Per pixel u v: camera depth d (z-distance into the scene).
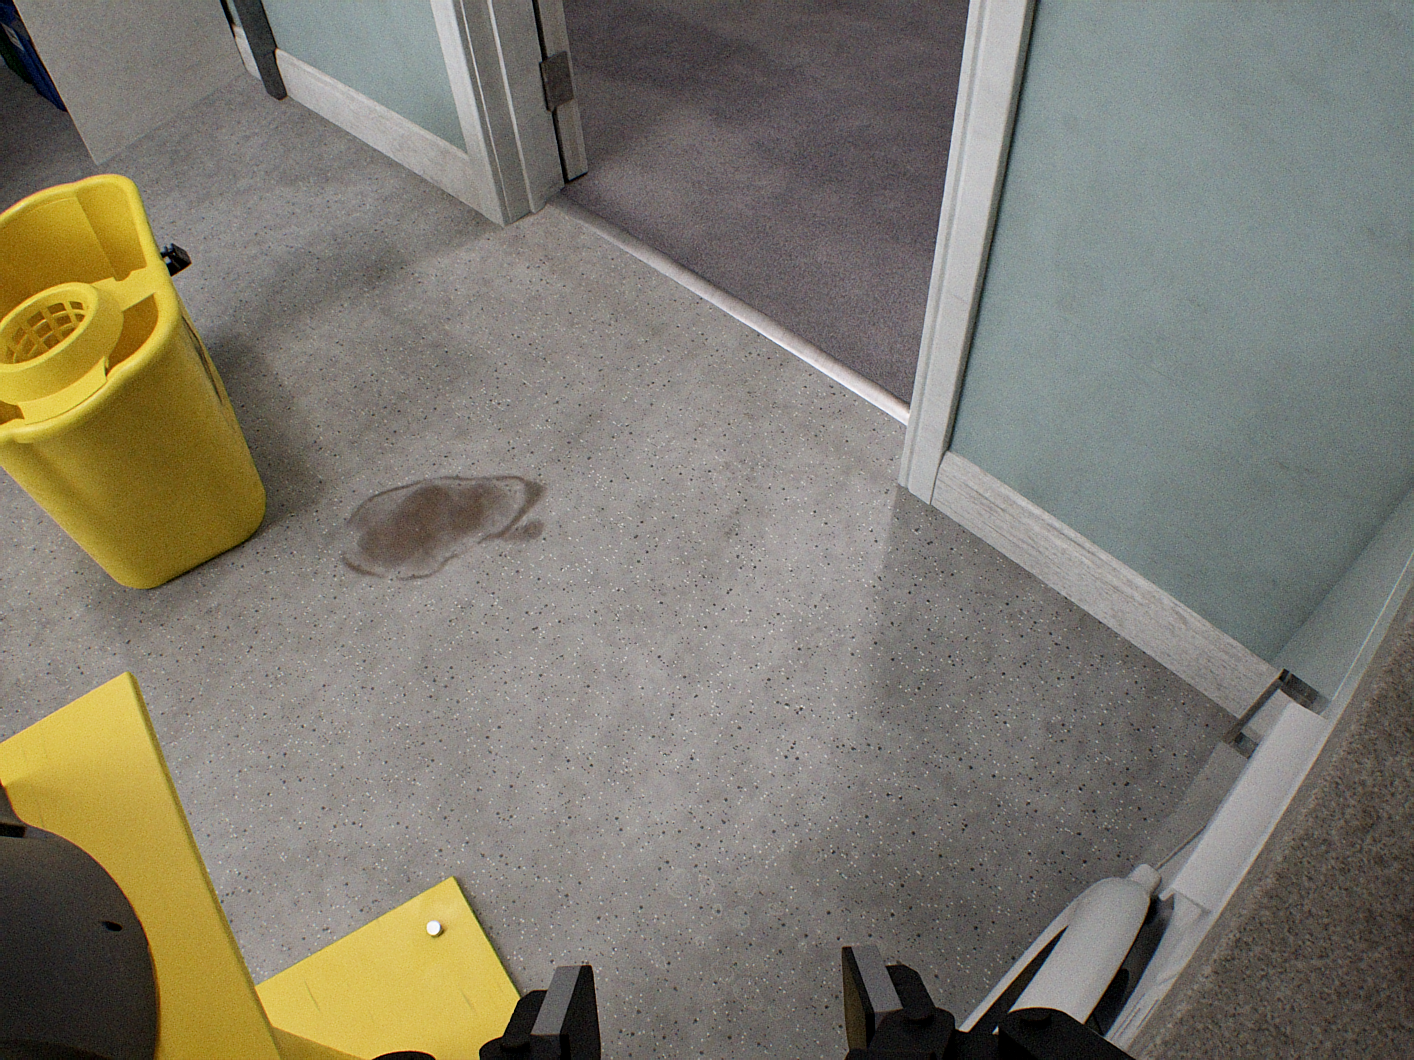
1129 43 0.857
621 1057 1.168
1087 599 1.432
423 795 1.350
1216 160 0.875
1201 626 1.301
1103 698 1.380
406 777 1.364
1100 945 0.613
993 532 1.489
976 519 1.498
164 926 0.537
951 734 1.365
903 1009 0.173
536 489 1.598
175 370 1.282
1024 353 1.228
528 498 1.590
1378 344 0.871
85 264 1.516
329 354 1.773
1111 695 1.381
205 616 1.506
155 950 0.530
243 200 2.023
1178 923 0.601
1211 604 1.273
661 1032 1.182
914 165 1.971
